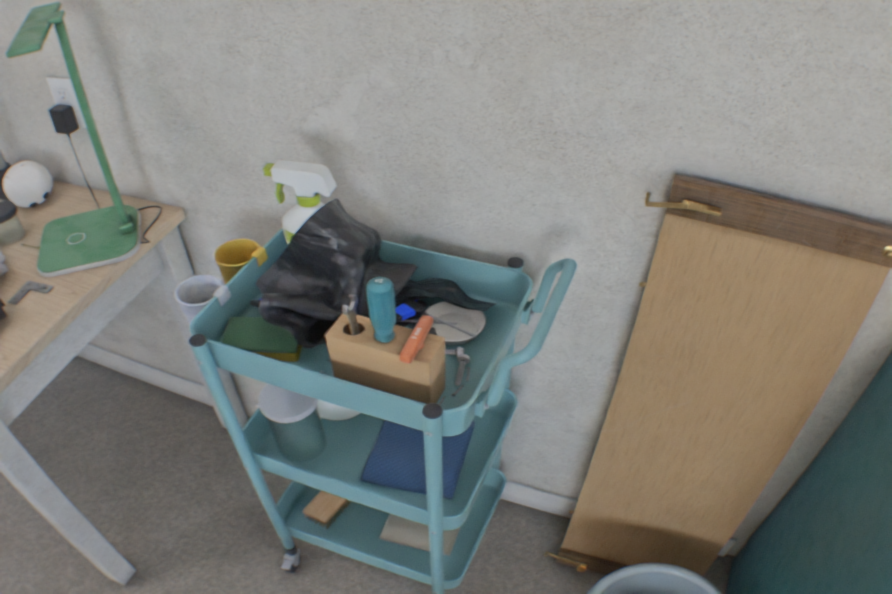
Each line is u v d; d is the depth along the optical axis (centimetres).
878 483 80.9
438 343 86.5
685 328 98.5
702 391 104.6
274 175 91.9
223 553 148.3
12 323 102.6
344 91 95.5
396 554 137.5
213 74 101.2
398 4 82.8
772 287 89.1
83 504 156.0
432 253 106.4
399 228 111.1
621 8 73.4
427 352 85.3
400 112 94.9
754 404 102.4
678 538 129.6
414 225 109.5
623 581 119.8
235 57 97.4
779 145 78.0
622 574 118.3
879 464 82.9
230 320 101.0
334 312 94.1
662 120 81.8
